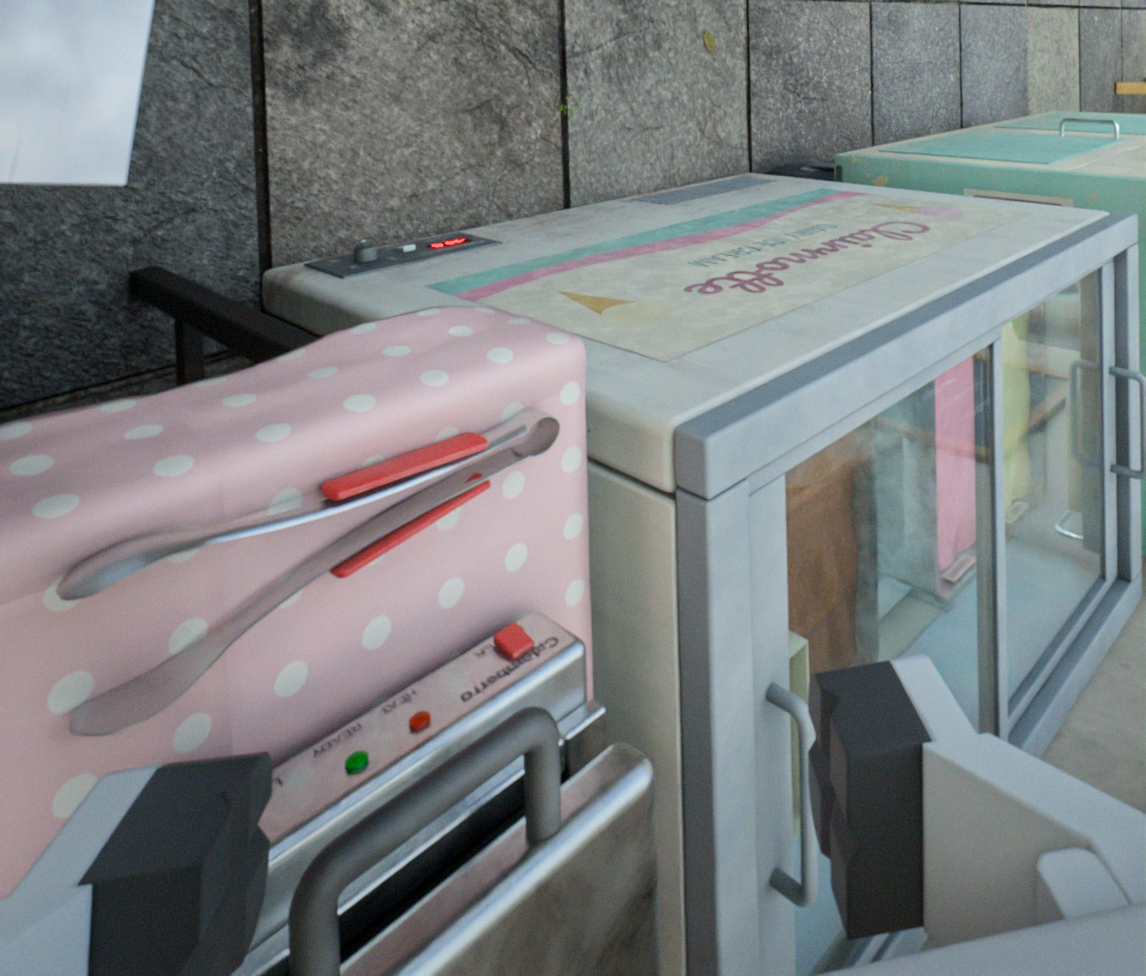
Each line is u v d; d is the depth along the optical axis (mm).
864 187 1567
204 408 488
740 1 1853
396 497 509
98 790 85
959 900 87
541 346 594
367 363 545
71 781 393
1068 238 1148
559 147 1498
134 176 1033
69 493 407
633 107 1626
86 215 998
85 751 397
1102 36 3528
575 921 444
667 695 629
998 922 84
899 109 2342
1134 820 80
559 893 437
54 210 976
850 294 921
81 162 490
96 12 495
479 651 524
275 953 386
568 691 521
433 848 441
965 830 87
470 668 510
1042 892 74
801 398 675
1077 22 3319
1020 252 1084
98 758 401
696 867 616
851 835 92
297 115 1173
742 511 623
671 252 1117
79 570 385
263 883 91
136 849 78
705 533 599
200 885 77
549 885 432
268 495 454
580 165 1533
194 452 444
